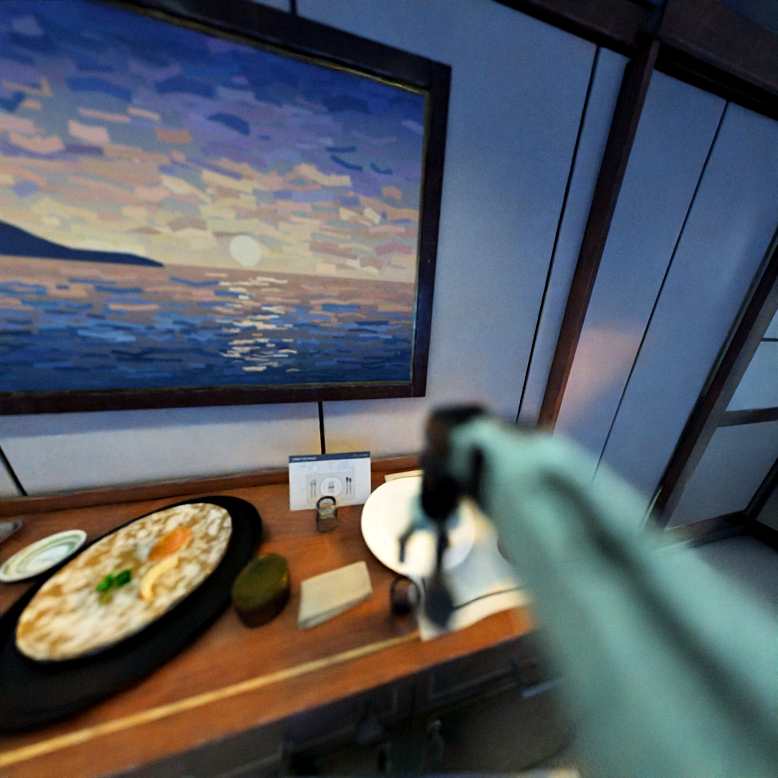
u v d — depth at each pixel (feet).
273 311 1.799
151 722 0.940
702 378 3.437
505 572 1.552
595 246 2.182
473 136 1.813
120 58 1.260
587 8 1.694
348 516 1.926
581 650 0.210
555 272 2.339
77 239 1.430
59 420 1.738
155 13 1.228
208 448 2.057
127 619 1.181
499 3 1.612
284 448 2.225
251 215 1.592
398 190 1.751
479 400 2.598
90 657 1.094
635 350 2.936
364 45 1.434
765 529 5.051
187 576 1.384
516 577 0.314
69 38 1.202
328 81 1.481
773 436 4.238
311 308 1.856
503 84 1.757
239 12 1.278
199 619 1.243
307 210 1.657
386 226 1.805
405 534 0.838
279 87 1.437
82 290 1.505
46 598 1.236
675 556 0.228
